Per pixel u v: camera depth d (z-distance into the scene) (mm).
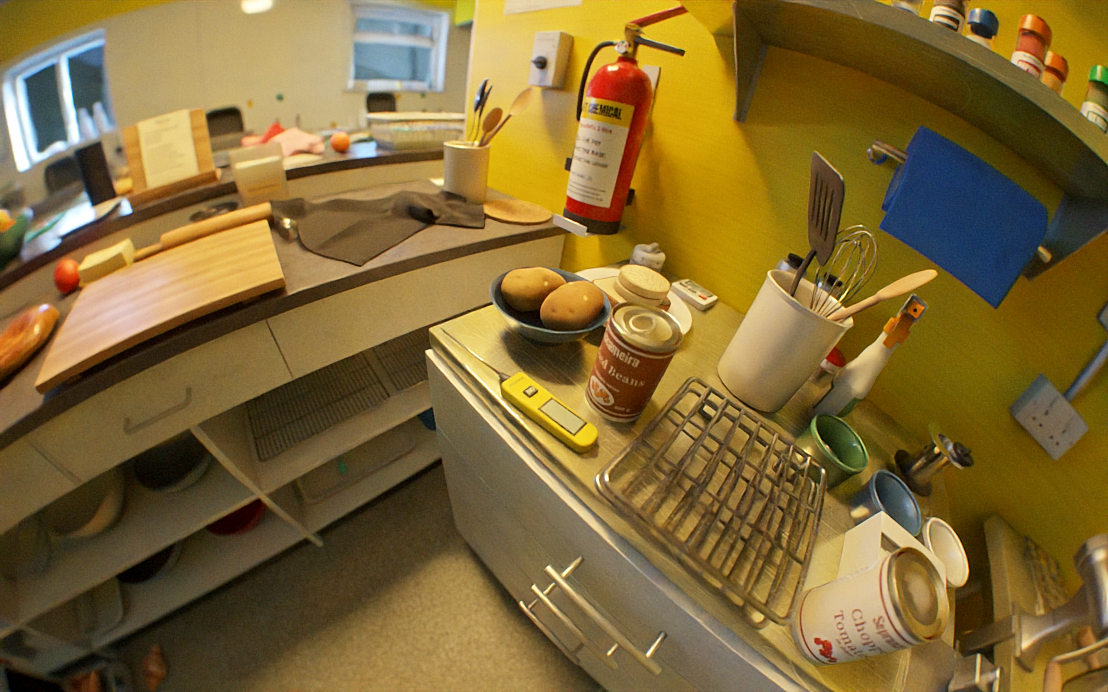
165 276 363
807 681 164
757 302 368
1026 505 232
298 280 455
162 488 441
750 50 352
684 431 335
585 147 553
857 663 159
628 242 747
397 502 1050
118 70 767
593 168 566
